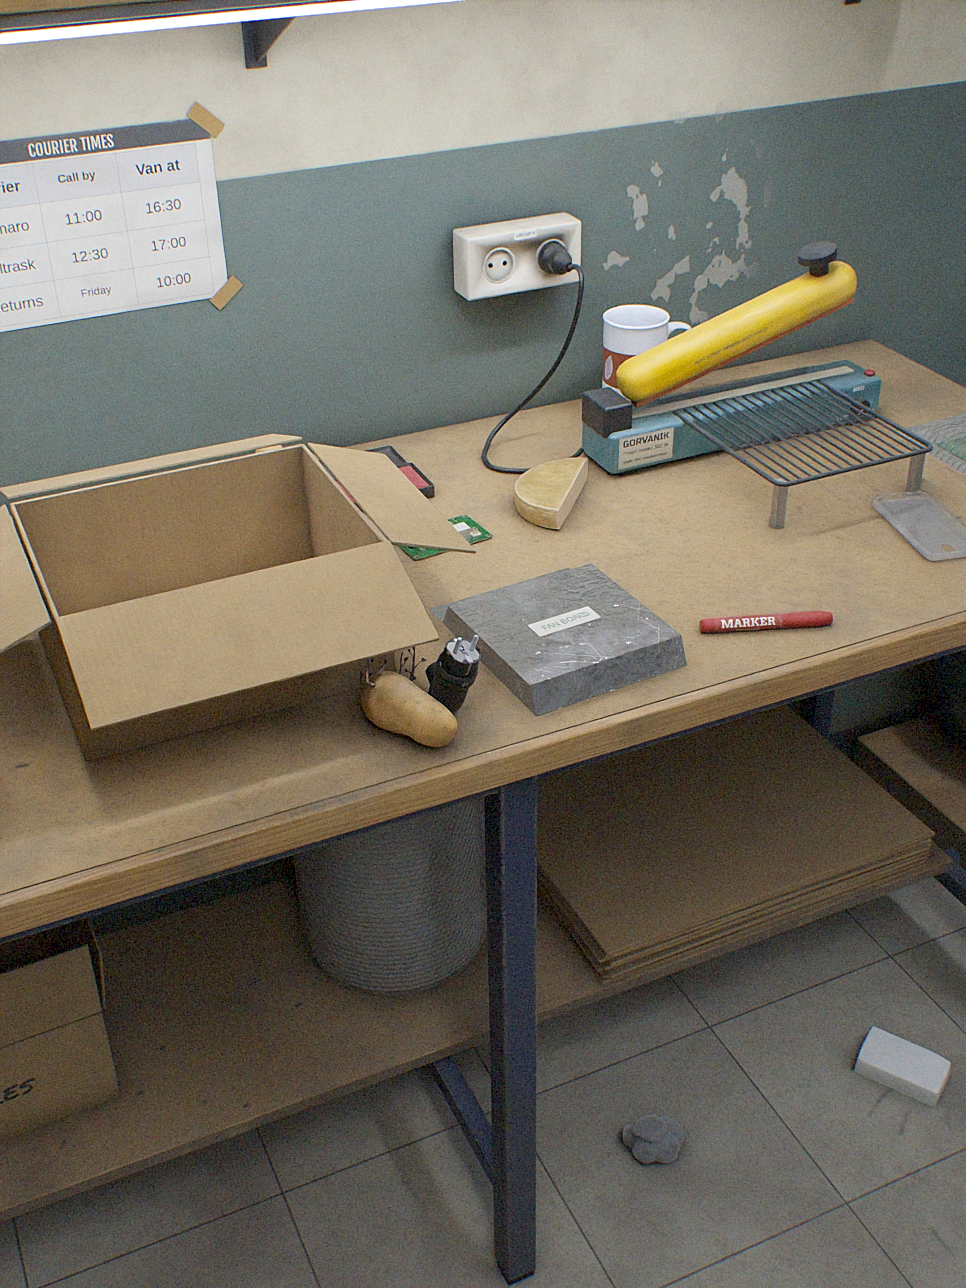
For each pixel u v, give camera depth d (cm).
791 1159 190.6
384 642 121.4
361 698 130.7
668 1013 212.5
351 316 174.0
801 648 140.6
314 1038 184.0
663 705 133.0
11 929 113.6
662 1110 197.7
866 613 145.9
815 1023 210.3
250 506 148.4
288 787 123.8
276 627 120.9
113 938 199.9
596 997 190.5
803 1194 186.1
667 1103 198.7
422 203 170.7
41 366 161.1
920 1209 183.8
